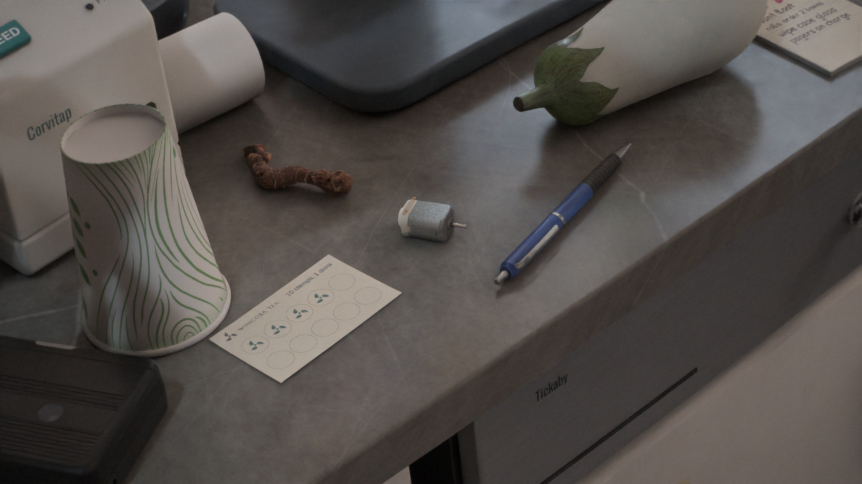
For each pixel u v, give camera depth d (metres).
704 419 0.979
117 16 0.839
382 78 0.948
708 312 0.935
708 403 0.974
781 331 1.019
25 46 0.809
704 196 0.861
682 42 0.908
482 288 0.815
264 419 0.751
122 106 0.781
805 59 0.959
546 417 0.863
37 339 0.814
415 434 0.751
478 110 0.951
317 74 0.965
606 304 0.815
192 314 0.794
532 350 0.788
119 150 0.756
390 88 0.941
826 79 0.945
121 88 0.850
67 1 0.829
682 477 0.991
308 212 0.883
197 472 0.726
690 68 0.920
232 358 0.788
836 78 0.945
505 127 0.933
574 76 0.894
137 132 0.767
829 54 0.960
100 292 0.781
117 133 0.768
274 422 0.748
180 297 0.786
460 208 0.873
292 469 0.722
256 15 1.027
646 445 0.948
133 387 0.732
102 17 0.834
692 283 0.909
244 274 0.843
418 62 0.959
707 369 0.962
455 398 0.761
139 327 0.786
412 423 0.746
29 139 0.814
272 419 0.750
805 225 0.972
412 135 0.936
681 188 0.869
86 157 0.754
